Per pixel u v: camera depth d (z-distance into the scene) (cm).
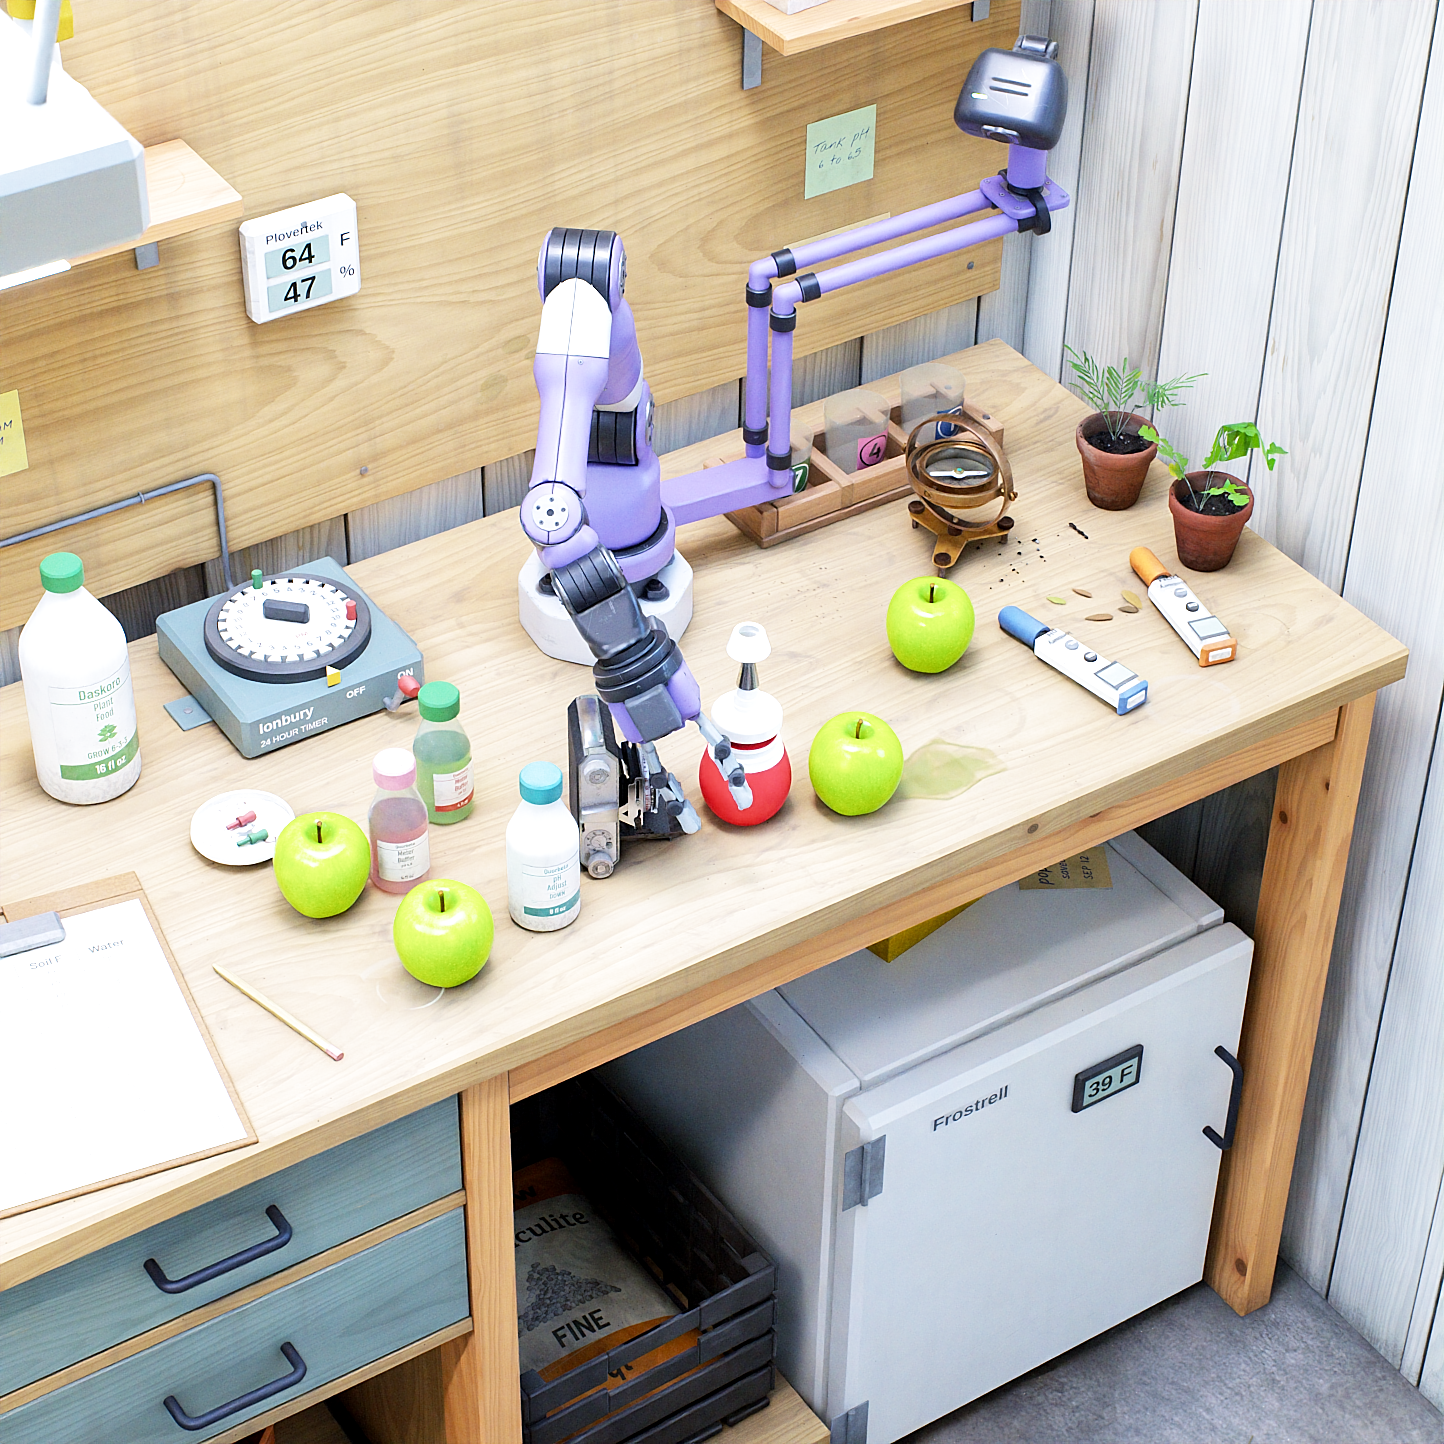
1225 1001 311.4
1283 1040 314.6
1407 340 278.4
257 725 267.4
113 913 253.9
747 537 295.2
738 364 305.2
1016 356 319.6
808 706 276.2
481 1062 244.0
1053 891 314.0
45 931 250.5
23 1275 228.8
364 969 250.1
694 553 293.1
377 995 247.9
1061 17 304.7
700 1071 315.7
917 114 300.7
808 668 280.3
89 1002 246.1
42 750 262.0
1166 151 298.0
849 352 315.2
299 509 285.0
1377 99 271.3
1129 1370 333.5
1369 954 313.5
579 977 249.8
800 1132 300.8
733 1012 304.5
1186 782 281.8
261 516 283.0
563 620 277.7
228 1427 256.3
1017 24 301.6
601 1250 319.5
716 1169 320.5
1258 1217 329.7
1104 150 306.0
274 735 269.1
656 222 290.1
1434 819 297.7
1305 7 275.1
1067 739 273.3
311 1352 257.0
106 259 259.9
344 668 271.8
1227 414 303.7
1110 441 297.9
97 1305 240.1
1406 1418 329.1
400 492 290.4
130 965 249.4
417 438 288.1
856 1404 313.5
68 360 263.1
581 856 258.1
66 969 248.9
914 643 275.6
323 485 285.0
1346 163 277.4
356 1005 247.0
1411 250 274.1
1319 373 290.1
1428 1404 330.6
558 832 248.4
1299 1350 335.9
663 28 278.7
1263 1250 333.8
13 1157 233.6
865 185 301.9
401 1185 252.1
